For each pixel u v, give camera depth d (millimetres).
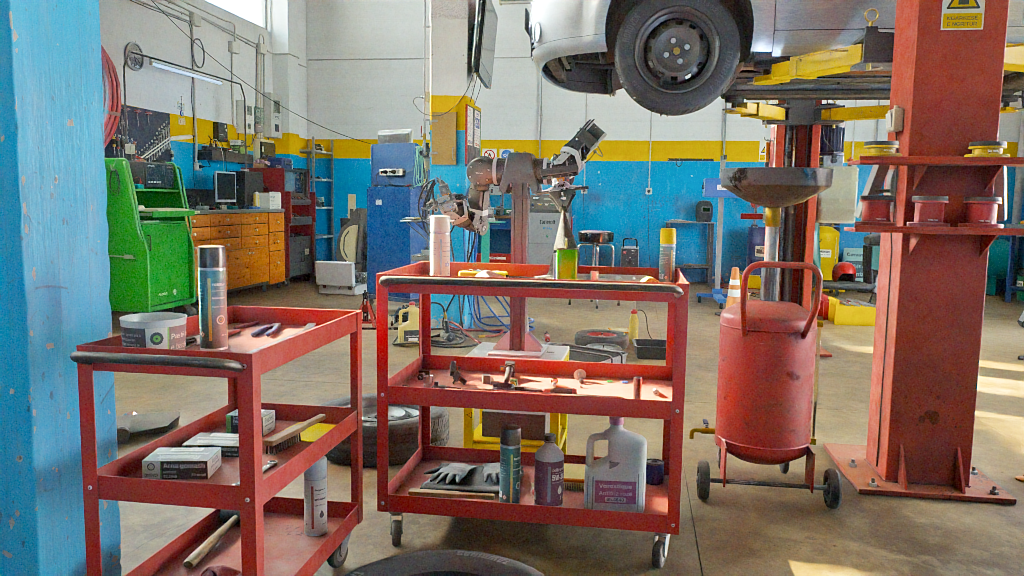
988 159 2695
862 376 4952
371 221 7255
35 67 1784
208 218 7514
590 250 10807
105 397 2060
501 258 10456
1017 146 9852
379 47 10956
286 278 10222
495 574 1916
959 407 2947
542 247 10249
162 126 7801
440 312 6454
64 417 1912
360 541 2465
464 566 1953
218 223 7697
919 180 2839
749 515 2719
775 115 5361
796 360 2777
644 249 10693
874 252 7800
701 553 2419
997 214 3008
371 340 5927
